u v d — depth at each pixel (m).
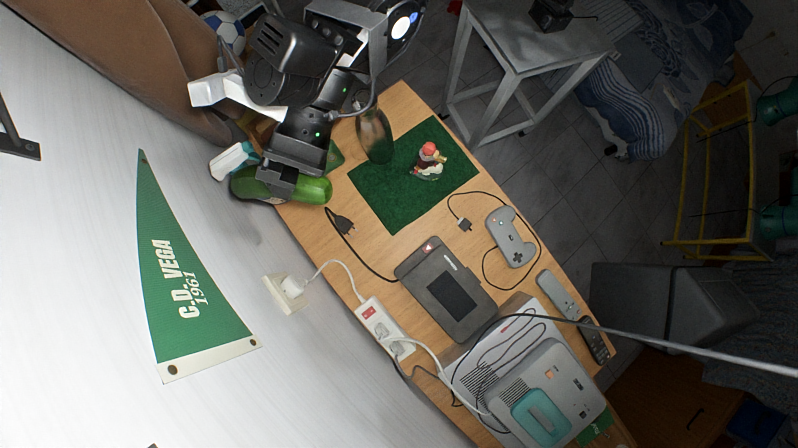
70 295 0.112
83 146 0.179
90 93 0.213
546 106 1.113
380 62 0.229
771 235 0.726
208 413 0.164
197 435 0.140
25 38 0.127
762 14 0.856
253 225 0.504
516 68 0.629
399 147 0.642
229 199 0.474
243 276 0.361
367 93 0.379
